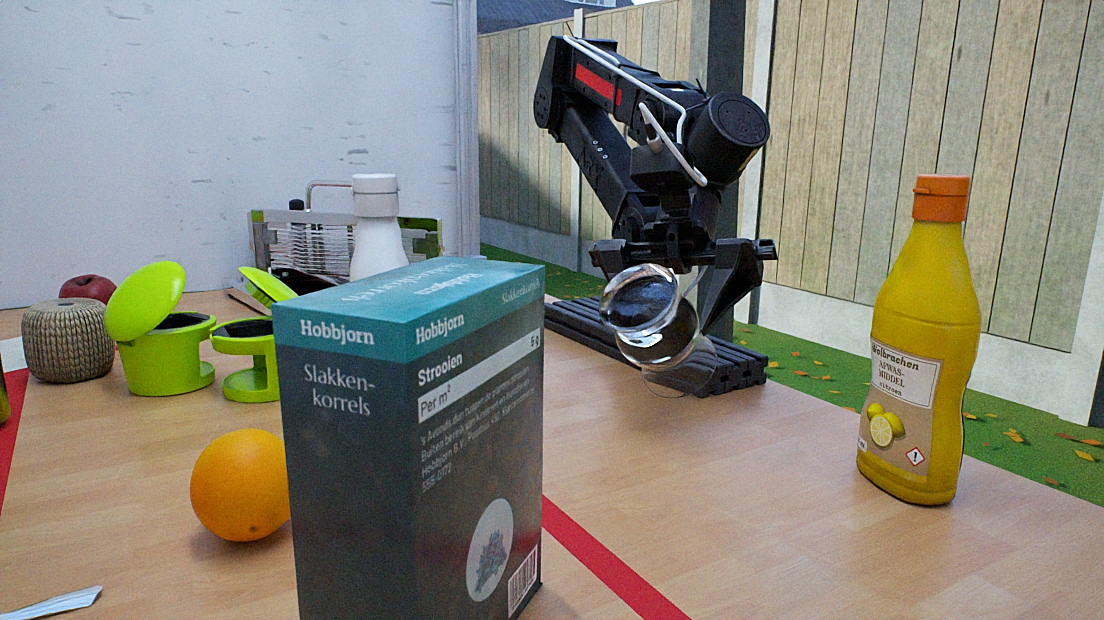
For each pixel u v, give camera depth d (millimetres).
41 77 961
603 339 848
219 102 1081
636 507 507
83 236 1022
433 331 281
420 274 343
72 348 709
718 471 562
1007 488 543
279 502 440
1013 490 540
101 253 1038
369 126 1208
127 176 1040
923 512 507
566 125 926
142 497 508
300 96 1136
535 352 374
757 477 553
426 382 280
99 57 990
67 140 989
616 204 825
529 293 358
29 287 1009
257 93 1107
